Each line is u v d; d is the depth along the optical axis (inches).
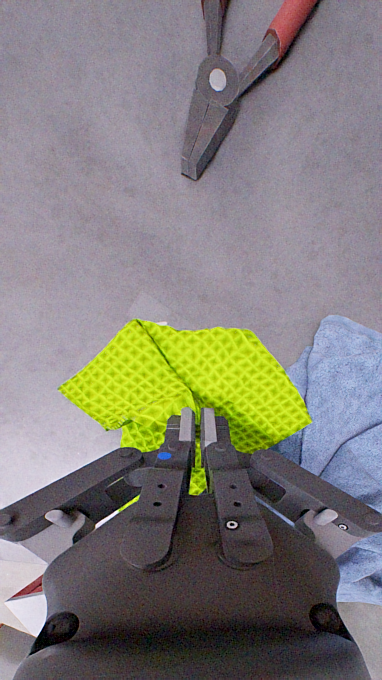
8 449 7.68
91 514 3.39
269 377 6.51
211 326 7.01
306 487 3.22
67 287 6.42
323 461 7.89
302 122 5.75
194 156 5.50
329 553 2.89
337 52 5.41
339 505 3.05
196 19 5.08
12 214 5.85
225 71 5.07
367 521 2.86
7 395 7.16
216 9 4.81
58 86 5.23
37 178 5.68
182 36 5.15
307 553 2.61
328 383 6.45
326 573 2.48
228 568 2.45
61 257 6.20
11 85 5.17
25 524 2.60
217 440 4.07
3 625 12.49
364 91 5.66
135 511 2.58
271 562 2.52
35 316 6.57
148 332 6.46
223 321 7.00
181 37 5.15
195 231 6.26
